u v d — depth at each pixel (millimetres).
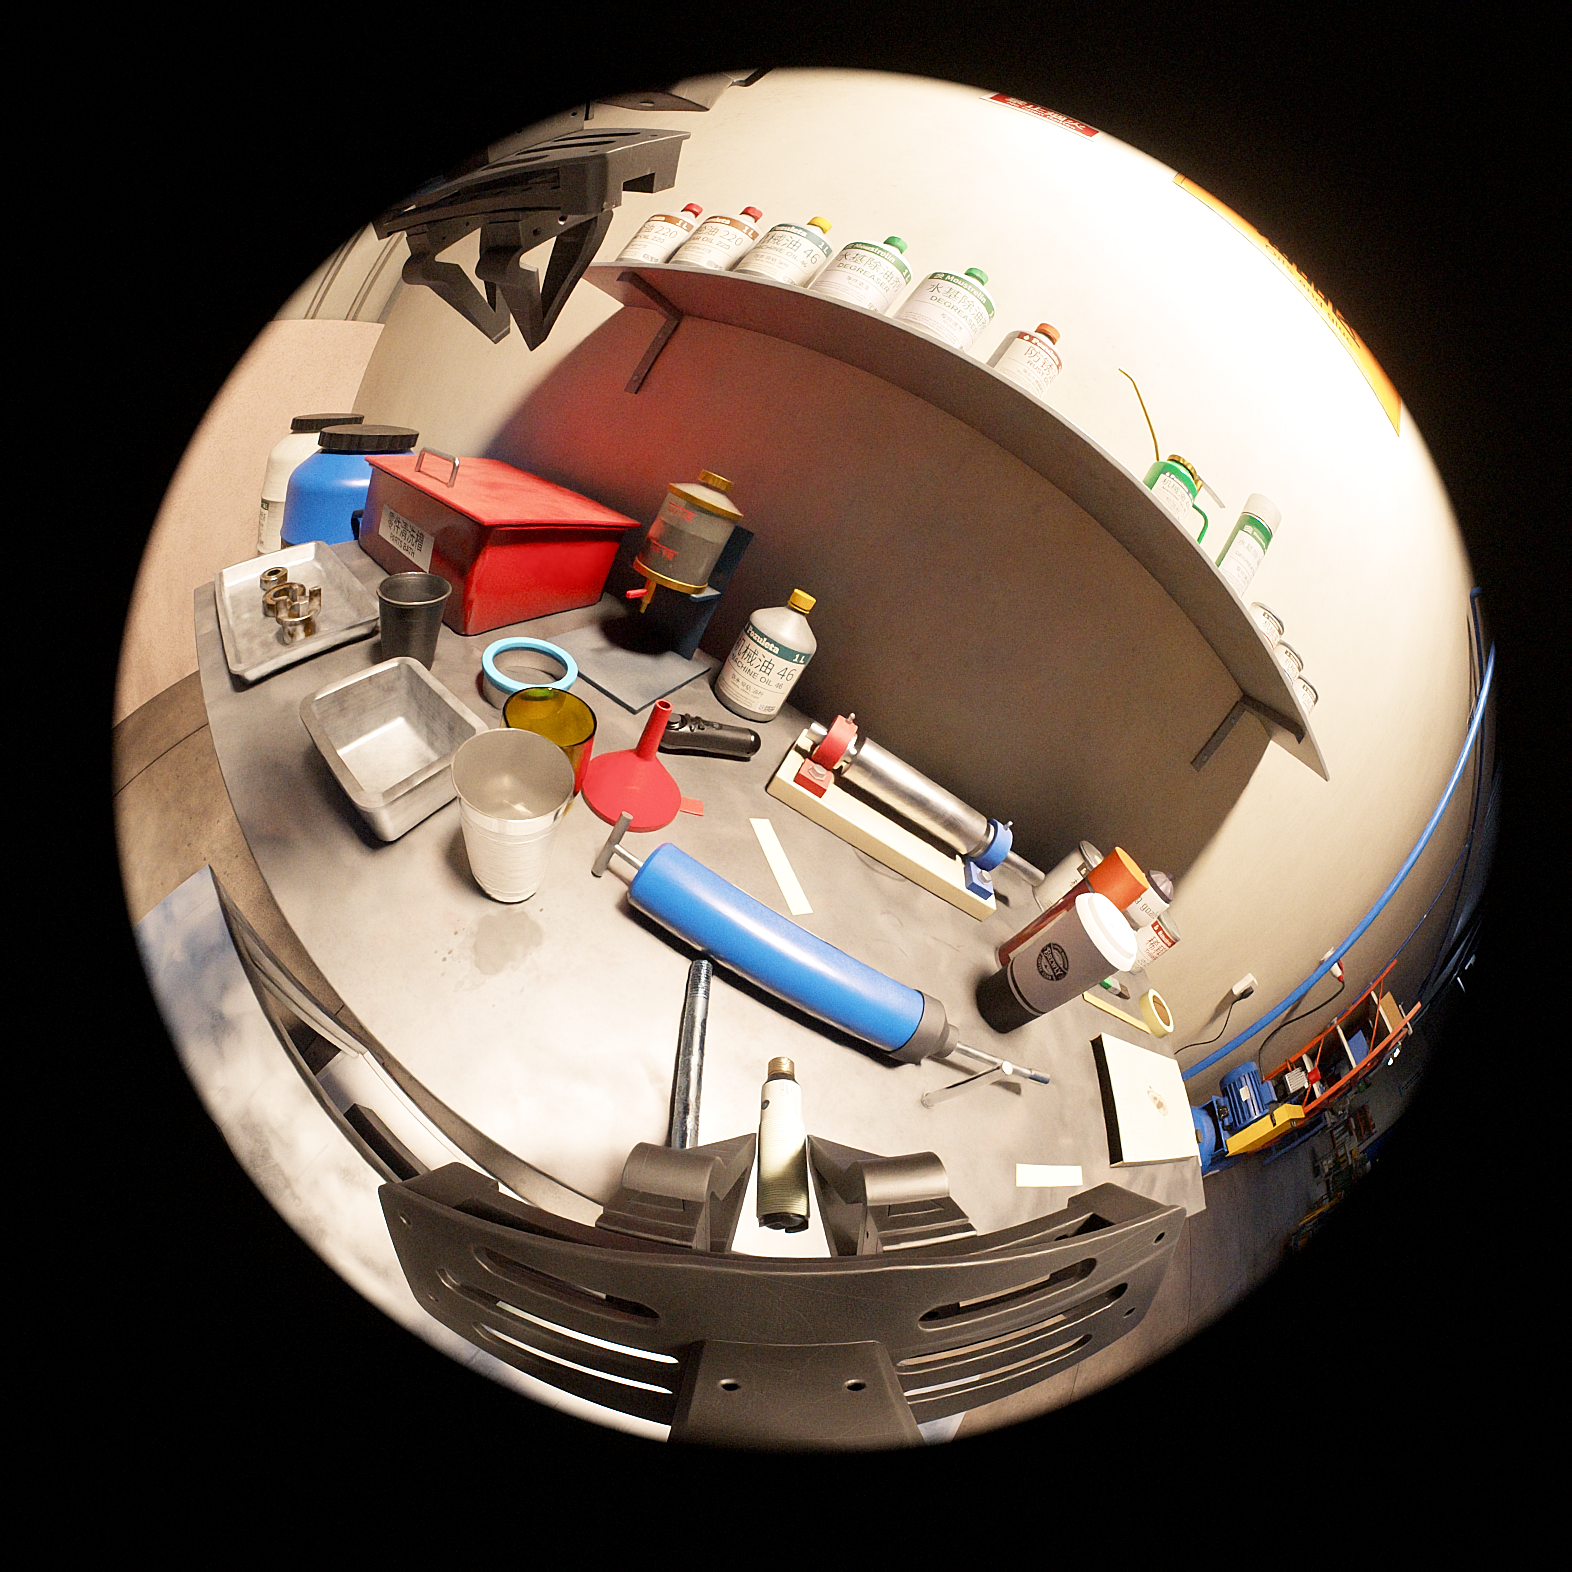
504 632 455
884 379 476
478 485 391
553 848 294
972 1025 366
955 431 498
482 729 262
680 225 257
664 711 334
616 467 620
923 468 538
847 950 376
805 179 249
